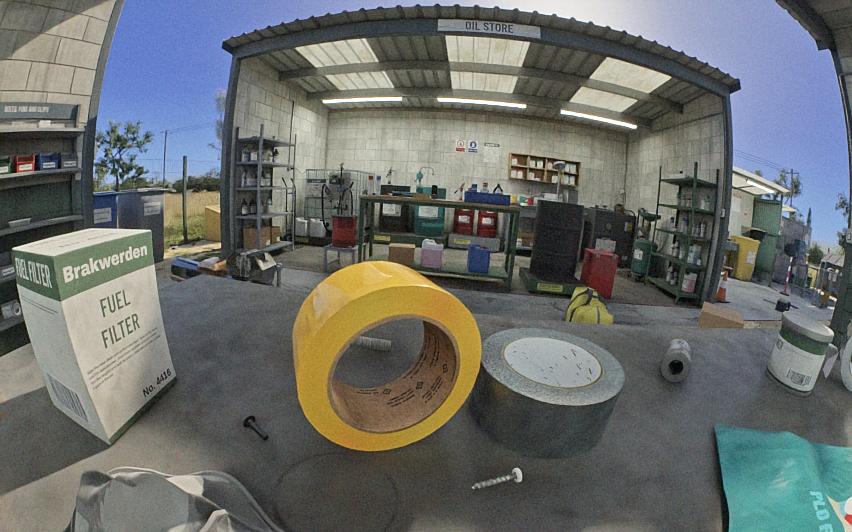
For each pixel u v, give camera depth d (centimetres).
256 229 395.4
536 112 533.8
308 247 505.6
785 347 17.8
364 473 16.1
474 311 275.1
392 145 613.5
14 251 8.9
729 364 25.2
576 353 23.7
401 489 15.1
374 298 15.5
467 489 15.2
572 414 16.1
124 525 5.9
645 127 427.4
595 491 13.8
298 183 545.5
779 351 18.8
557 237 324.2
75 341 10.5
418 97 491.6
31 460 5.9
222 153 347.5
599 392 17.0
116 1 114.7
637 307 296.4
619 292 352.7
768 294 354.7
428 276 380.5
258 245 382.7
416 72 425.5
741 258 462.7
